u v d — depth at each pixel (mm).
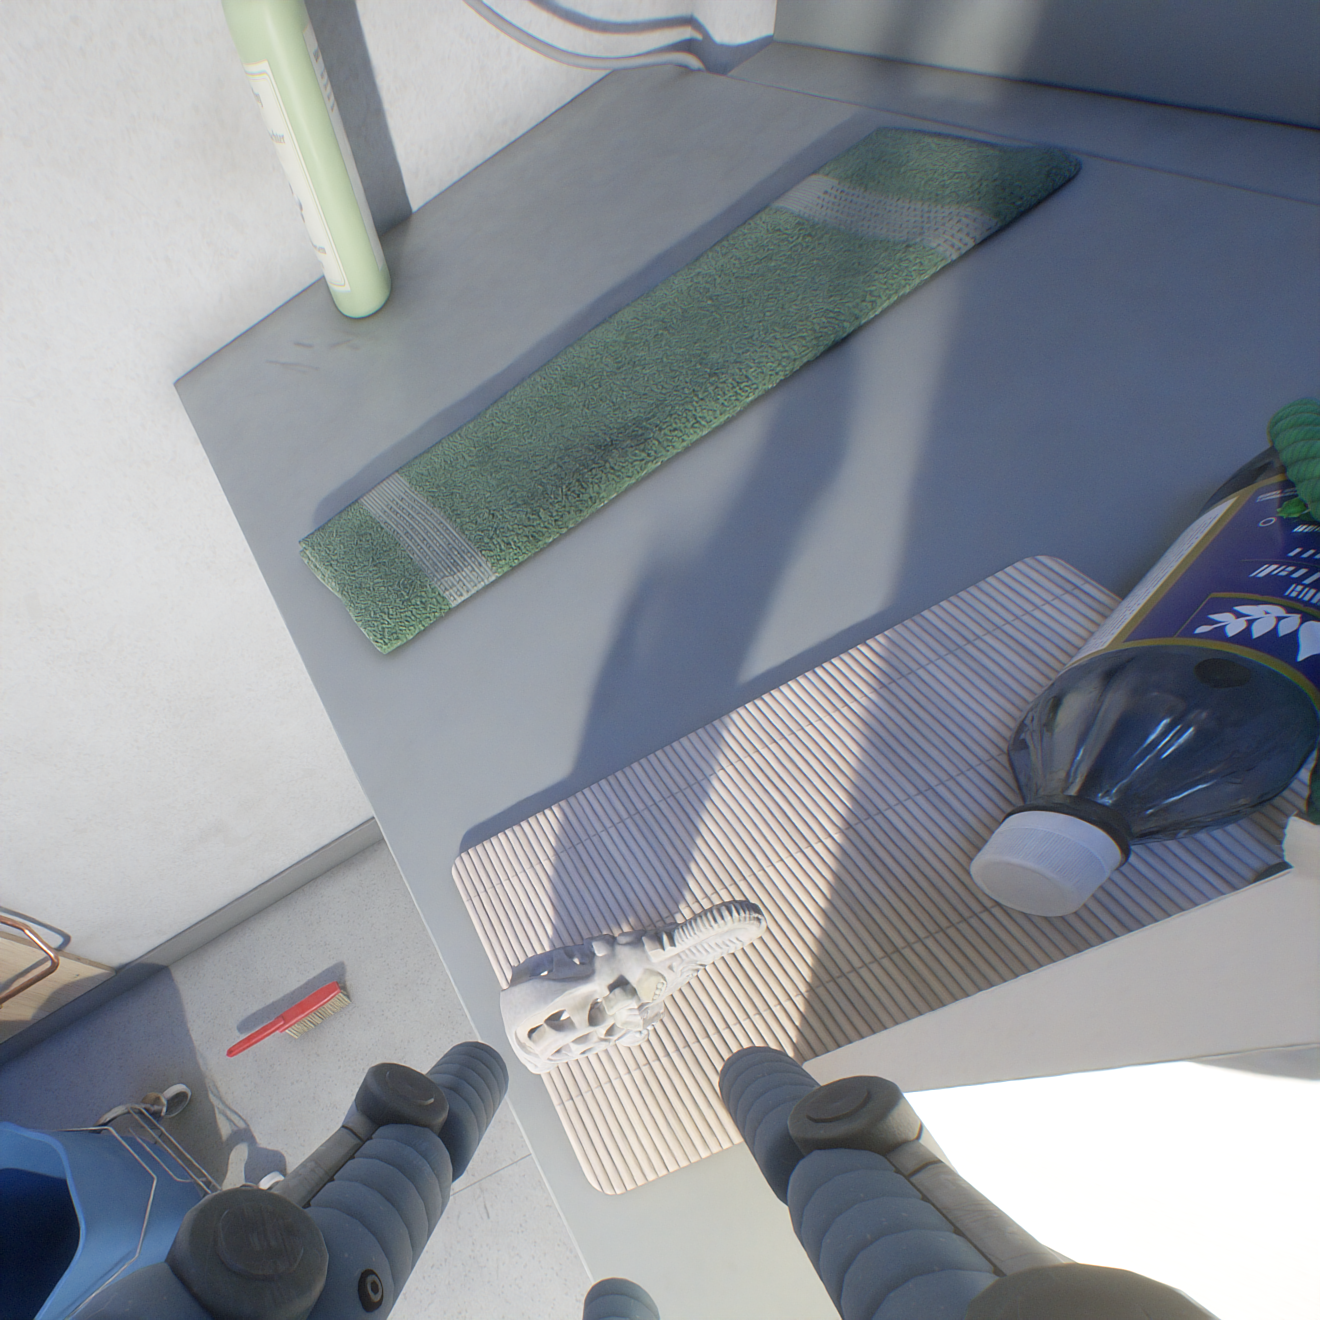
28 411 631
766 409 365
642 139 534
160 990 1499
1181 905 210
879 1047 144
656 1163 231
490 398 460
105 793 1047
